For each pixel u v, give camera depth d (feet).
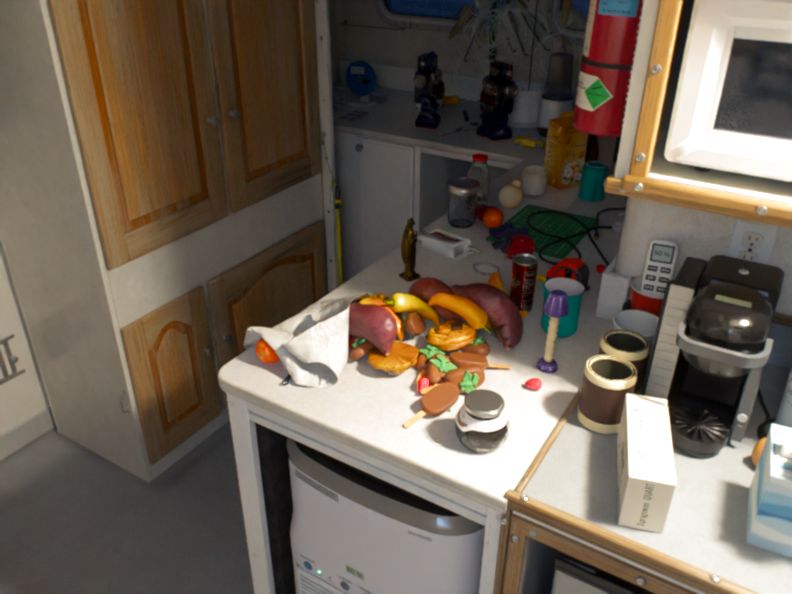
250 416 4.428
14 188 6.576
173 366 7.423
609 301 4.881
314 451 4.444
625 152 3.449
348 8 11.018
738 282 3.690
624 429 3.562
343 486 4.231
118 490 7.558
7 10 5.512
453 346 4.410
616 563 3.268
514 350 4.603
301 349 4.215
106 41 5.750
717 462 3.685
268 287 8.462
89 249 6.330
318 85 8.307
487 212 6.235
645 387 3.945
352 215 9.909
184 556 6.799
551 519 3.346
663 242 4.474
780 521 3.089
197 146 6.929
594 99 3.750
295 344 4.214
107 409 7.454
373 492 4.151
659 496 3.165
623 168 3.487
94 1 5.567
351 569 4.545
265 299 8.474
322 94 8.323
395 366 4.238
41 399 8.169
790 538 3.105
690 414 3.855
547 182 7.348
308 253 8.970
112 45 5.806
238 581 6.552
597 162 6.930
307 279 9.123
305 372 4.271
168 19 6.212
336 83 11.454
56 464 7.903
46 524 7.139
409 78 10.909
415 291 4.917
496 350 4.602
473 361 4.310
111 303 6.576
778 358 4.453
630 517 3.266
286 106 7.871
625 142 3.429
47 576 6.588
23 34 5.531
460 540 4.023
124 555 6.805
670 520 3.335
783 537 3.118
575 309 4.618
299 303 9.112
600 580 3.331
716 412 3.946
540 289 5.338
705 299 3.491
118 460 7.829
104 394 7.347
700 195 3.254
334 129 9.366
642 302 4.440
